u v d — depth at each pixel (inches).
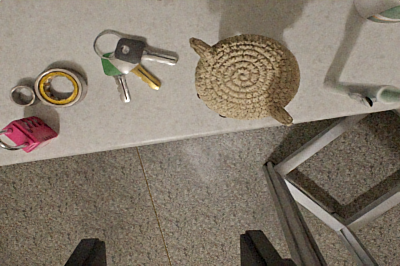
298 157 44.81
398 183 50.07
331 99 11.80
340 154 49.80
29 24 12.02
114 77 12.12
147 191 53.26
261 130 49.91
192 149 51.29
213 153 51.18
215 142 50.80
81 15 11.82
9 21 12.05
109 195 53.88
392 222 51.40
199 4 11.46
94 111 12.52
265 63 7.19
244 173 51.48
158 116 12.38
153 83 11.97
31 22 12.00
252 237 4.69
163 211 53.78
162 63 11.97
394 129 48.47
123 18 11.74
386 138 48.82
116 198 53.90
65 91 12.44
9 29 12.11
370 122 48.51
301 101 11.89
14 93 12.25
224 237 53.95
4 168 54.23
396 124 48.30
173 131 12.46
